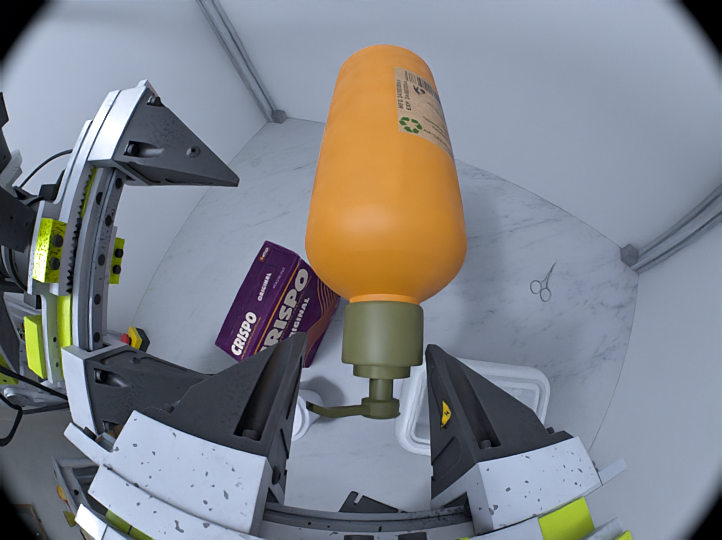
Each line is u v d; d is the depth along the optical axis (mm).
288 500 386
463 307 464
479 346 434
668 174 194
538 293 440
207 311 565
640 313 340
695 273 179
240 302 311
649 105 146
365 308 103
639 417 215
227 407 60
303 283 353
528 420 64
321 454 416
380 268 95
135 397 75
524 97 320
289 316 348
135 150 75
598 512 159
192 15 313
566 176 401
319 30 380
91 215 72
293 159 676
